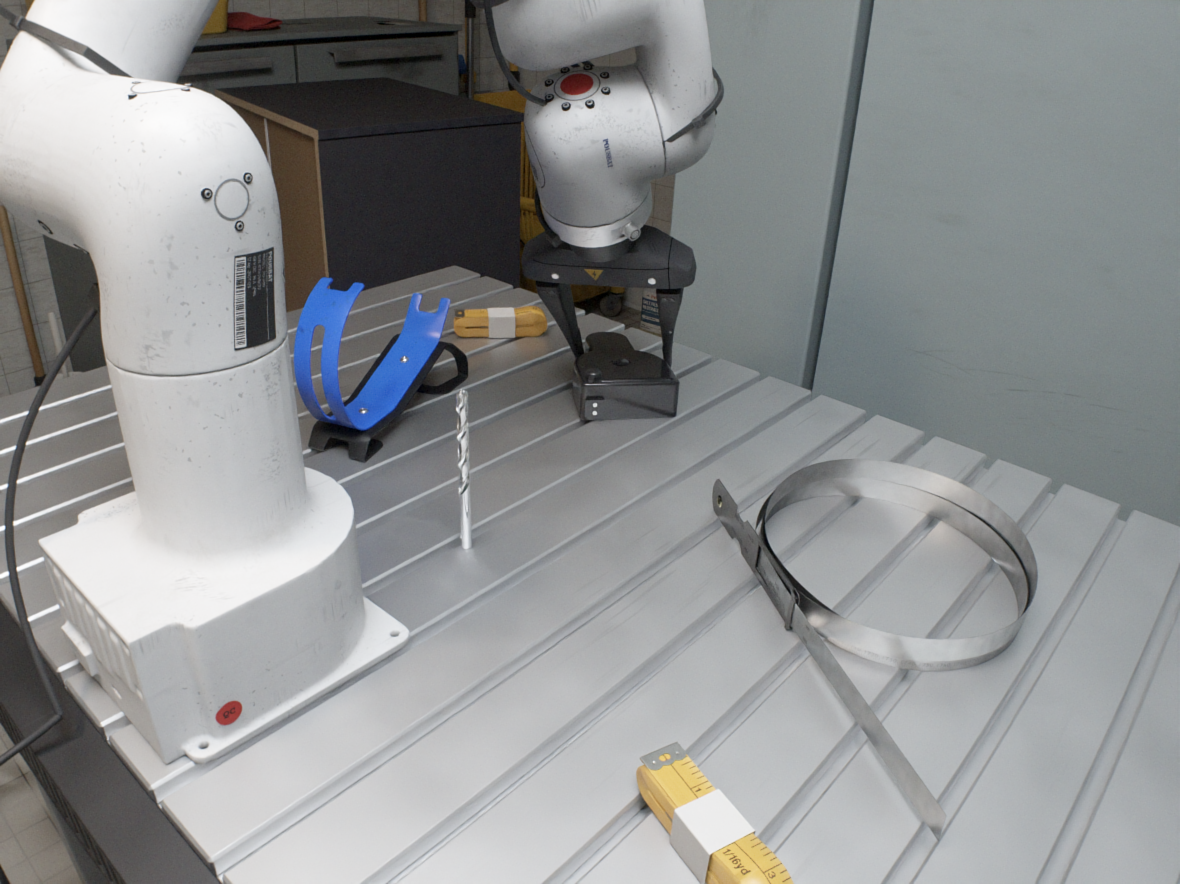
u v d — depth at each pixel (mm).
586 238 611
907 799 402
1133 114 679
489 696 451
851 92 783
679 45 515
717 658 483
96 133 329
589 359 756
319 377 776
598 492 627
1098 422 790
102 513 444
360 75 2134
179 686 390
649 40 520
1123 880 361
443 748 420
